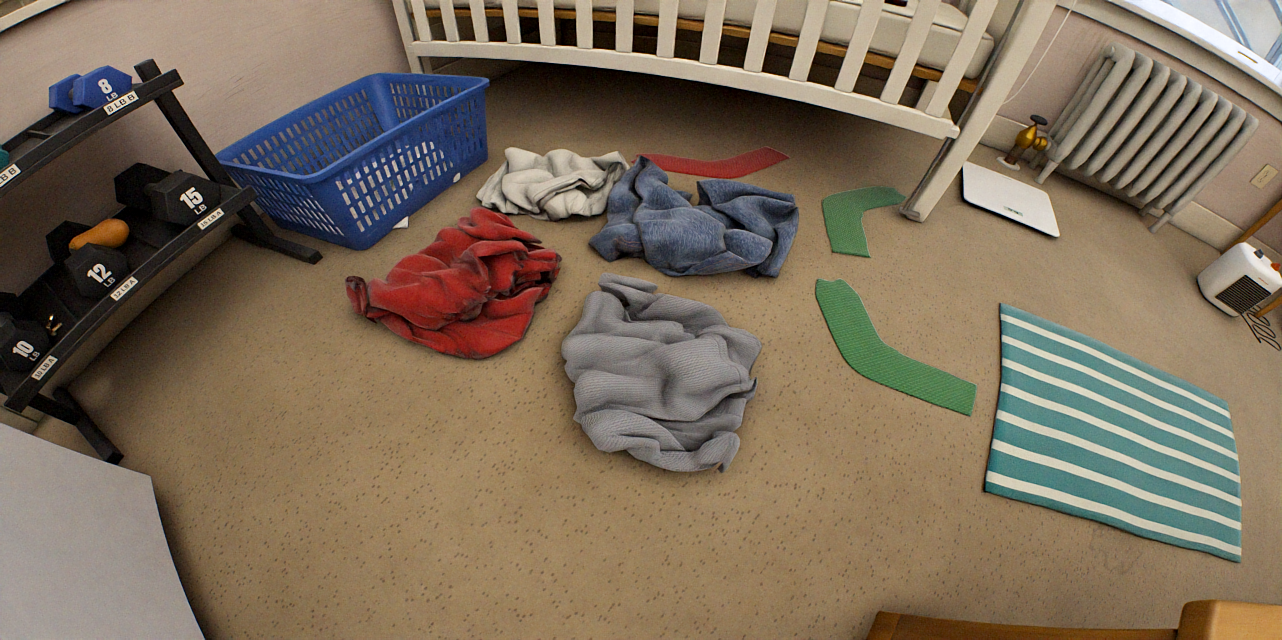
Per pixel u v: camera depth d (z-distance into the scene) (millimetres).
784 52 1364
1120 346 757
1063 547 500
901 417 672
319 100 914
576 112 1308
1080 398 672
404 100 1058
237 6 633
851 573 516
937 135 753
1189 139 788
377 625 461
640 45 1527
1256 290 702
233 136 832
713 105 1362
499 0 879
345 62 978
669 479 616
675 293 834
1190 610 119
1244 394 647
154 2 479
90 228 572
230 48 690
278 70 830
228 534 521
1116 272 920
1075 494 550
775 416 678
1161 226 1108
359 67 1026
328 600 477
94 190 598
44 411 511
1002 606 454
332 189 730
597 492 603
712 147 1175
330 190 728
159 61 574
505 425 666
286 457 613
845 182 1089
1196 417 618
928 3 539
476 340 740
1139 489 538
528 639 465
